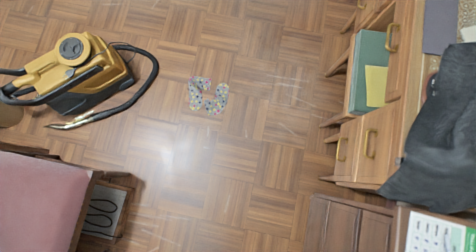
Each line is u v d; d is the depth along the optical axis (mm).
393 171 690
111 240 1268
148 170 1408
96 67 1182
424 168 574
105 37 1552
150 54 1498
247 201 1373
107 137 1443
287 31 1544
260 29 1548
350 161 947
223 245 1336
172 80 1498
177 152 1424
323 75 1492
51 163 985
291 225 1349
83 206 984
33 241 899
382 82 1013
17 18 1581
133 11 1580
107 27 1563
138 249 1337
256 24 1554
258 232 1345
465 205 615
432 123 661
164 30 1555
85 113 1470
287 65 1506
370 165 807
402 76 747
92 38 1195
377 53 1041
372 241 697
